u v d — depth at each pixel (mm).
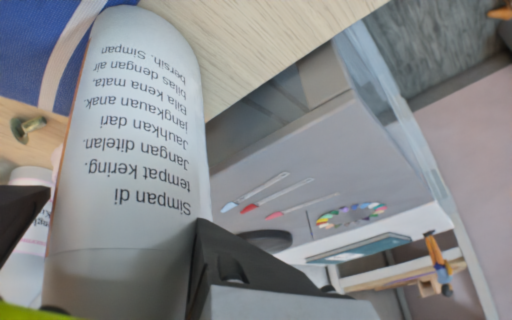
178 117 140
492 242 1228
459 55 1436
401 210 444
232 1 168
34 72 184
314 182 294
